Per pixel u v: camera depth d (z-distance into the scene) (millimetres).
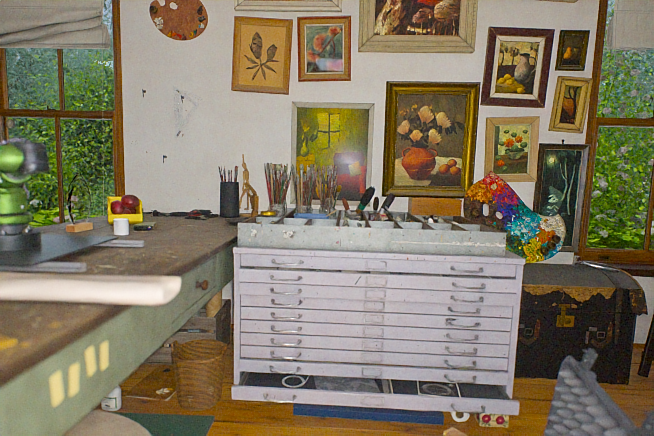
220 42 2508
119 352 908
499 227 2366
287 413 1765
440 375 1686
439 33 2416
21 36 2612
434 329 1681
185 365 1713
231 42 2505
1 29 2571
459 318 1670
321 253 1662
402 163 2510
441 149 2487
